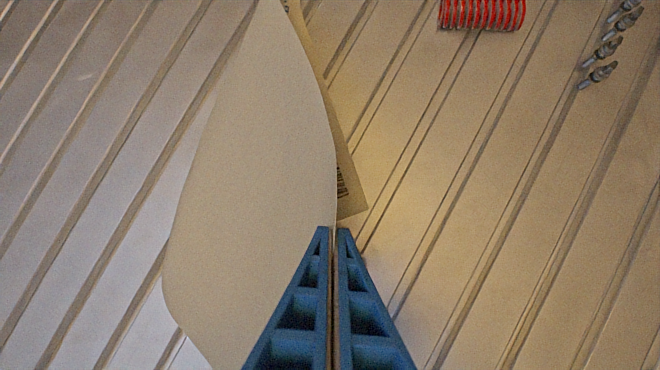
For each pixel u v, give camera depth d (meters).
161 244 0.290
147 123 0.306
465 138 0.281
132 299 0.285
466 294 0.276
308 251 0.107
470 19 0.274
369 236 0.288
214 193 0.232
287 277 0.175
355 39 0.302
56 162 0.315
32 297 0.293
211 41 0.312
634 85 0.287
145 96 0.313
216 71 0.314
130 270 0.289
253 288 0.210
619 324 0.252
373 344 0.079
